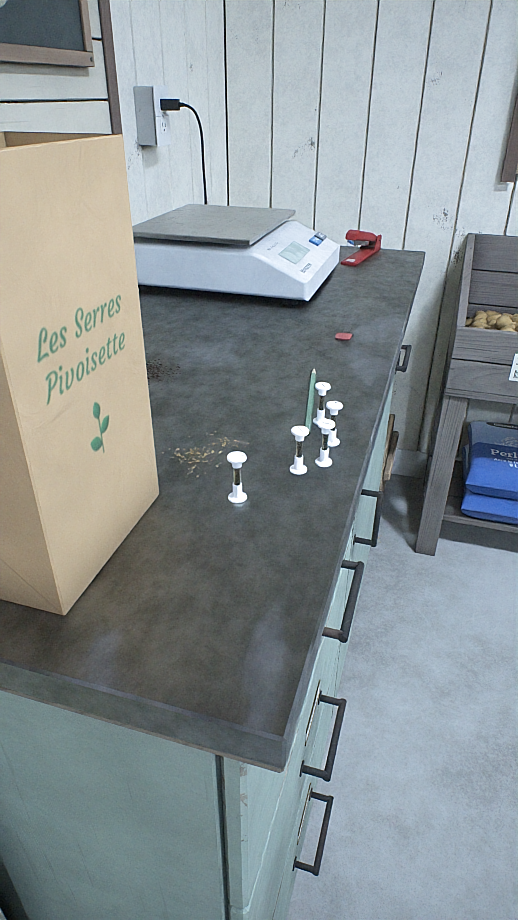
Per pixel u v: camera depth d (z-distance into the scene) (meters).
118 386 0.421
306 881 1.059
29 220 0.304
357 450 0.590
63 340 0.349
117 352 0.412
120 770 0.436
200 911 0.526
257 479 0.545
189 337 0.856
